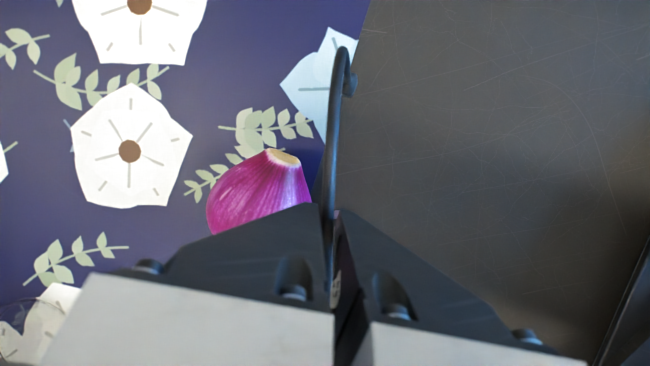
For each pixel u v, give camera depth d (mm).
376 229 137
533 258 329
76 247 351
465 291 110
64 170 346
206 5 326
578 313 331
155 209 344
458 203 329
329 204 136
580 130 318
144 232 346
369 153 329
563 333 333
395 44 321
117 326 72
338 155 331
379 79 324
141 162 341
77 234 350
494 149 323
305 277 101
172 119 336
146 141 339
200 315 77
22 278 356
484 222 329
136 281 79
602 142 318
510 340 93
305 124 330
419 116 324
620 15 309
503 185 325
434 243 333
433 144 326
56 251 352
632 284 292
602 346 300
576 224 325
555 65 315
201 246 100
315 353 77
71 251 352
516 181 324
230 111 332
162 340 72
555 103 317
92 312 73
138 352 70
